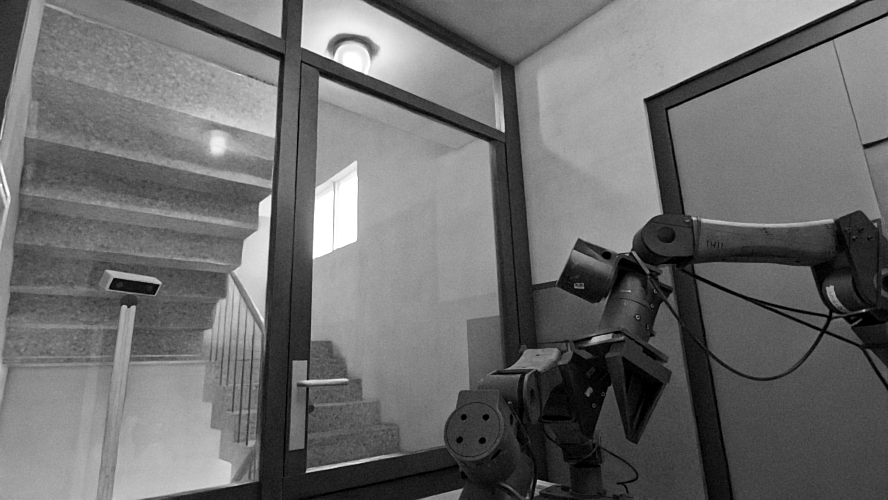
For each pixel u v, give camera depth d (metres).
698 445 1.392
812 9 1.305
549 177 1.941
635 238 0.654
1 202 0.728
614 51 1.779
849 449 1.150
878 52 1.207
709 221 0.607
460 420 0.453
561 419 0.820
